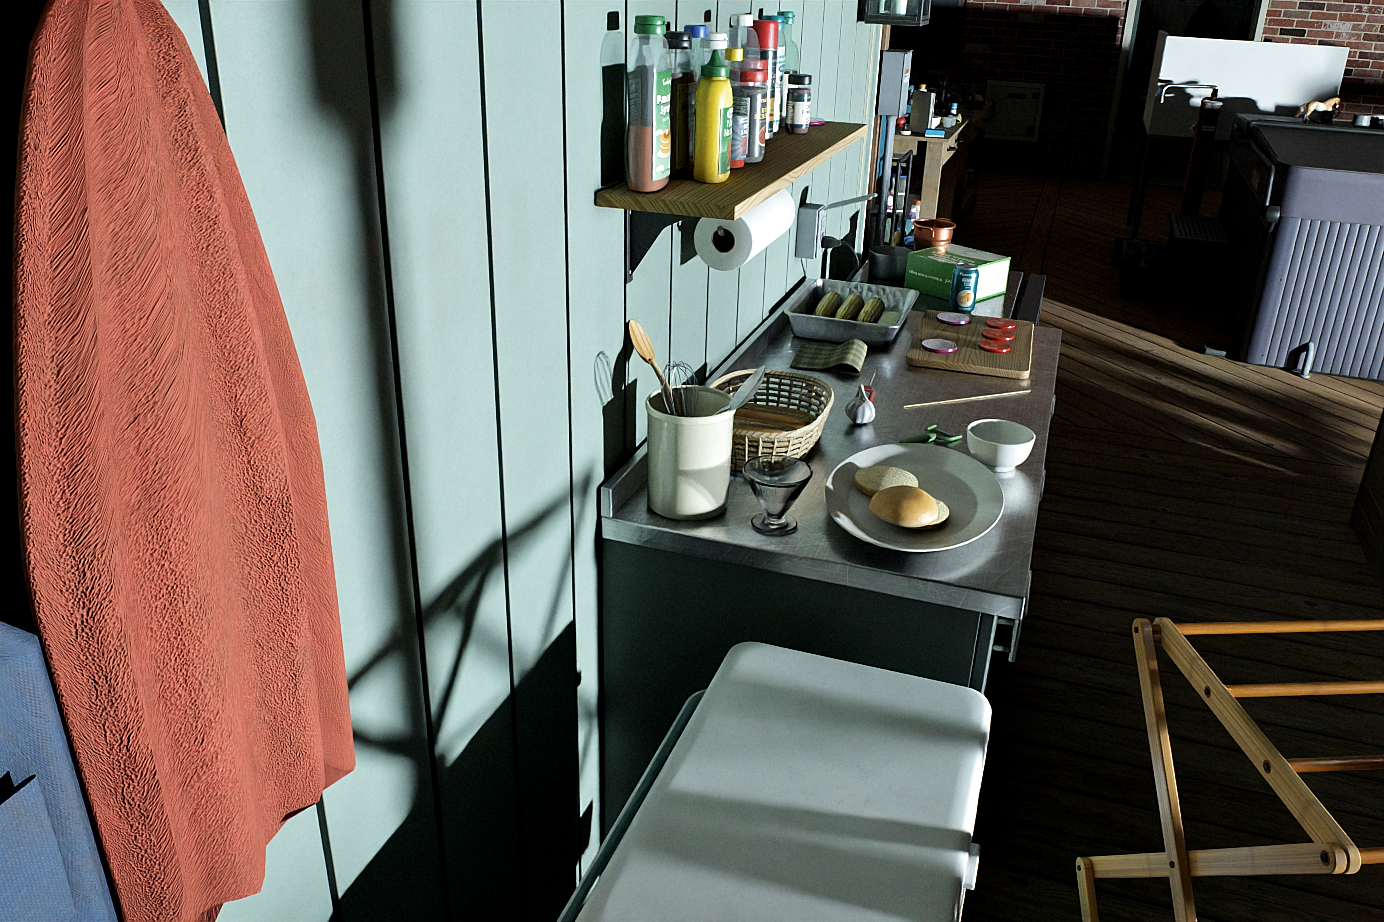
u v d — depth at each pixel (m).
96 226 0.664
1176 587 3.311
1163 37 6.955
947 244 3.085
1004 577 1.550
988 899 2.181
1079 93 9.639
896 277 3.088
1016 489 1.812
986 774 2.522
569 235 1.431
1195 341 5.544
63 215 0.640
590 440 1.614
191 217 0.736
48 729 0.691
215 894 0.866
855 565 1.571
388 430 1.104
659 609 1.724
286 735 0.914
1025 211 8.383
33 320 0.641
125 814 0.770
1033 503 1.767
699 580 1.677
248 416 0.807
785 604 1.643
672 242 1.815
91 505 0.683
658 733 1.825
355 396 1.041
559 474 1.527
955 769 1.338
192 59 0.719
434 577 1.241
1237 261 5.804
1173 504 3.830
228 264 0.758
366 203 1.007
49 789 0.701
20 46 0.651
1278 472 4.103
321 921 1.128
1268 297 5.073
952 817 1.262
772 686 1.483
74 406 0.666
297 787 0.936
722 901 1.140
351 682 1.113
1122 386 4.909
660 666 1.768
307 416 0.884
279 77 0.870
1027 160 10.005
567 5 1.319
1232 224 6.192
